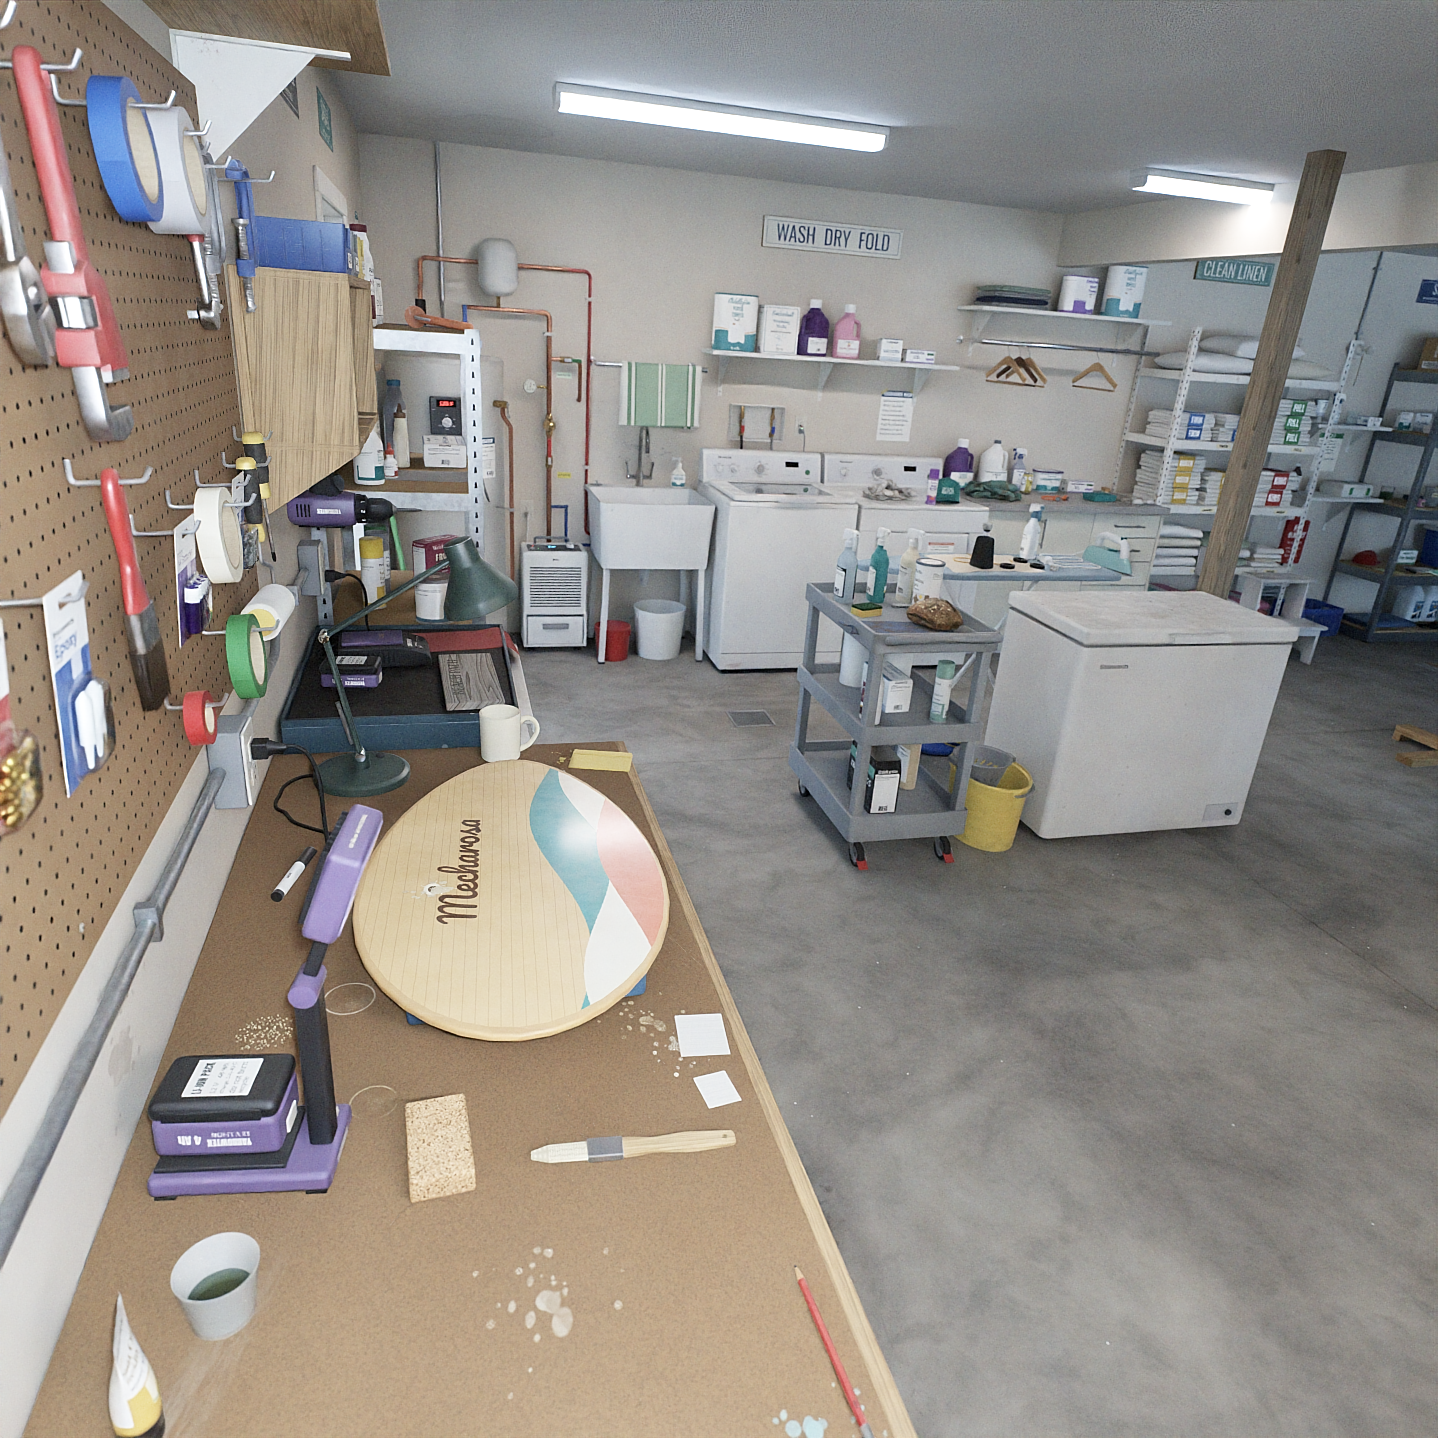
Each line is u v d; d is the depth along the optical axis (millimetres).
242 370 1692
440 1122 1029
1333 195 3509
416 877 1404
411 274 4853
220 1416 773
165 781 1104
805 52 2729
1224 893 3443
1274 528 6767
